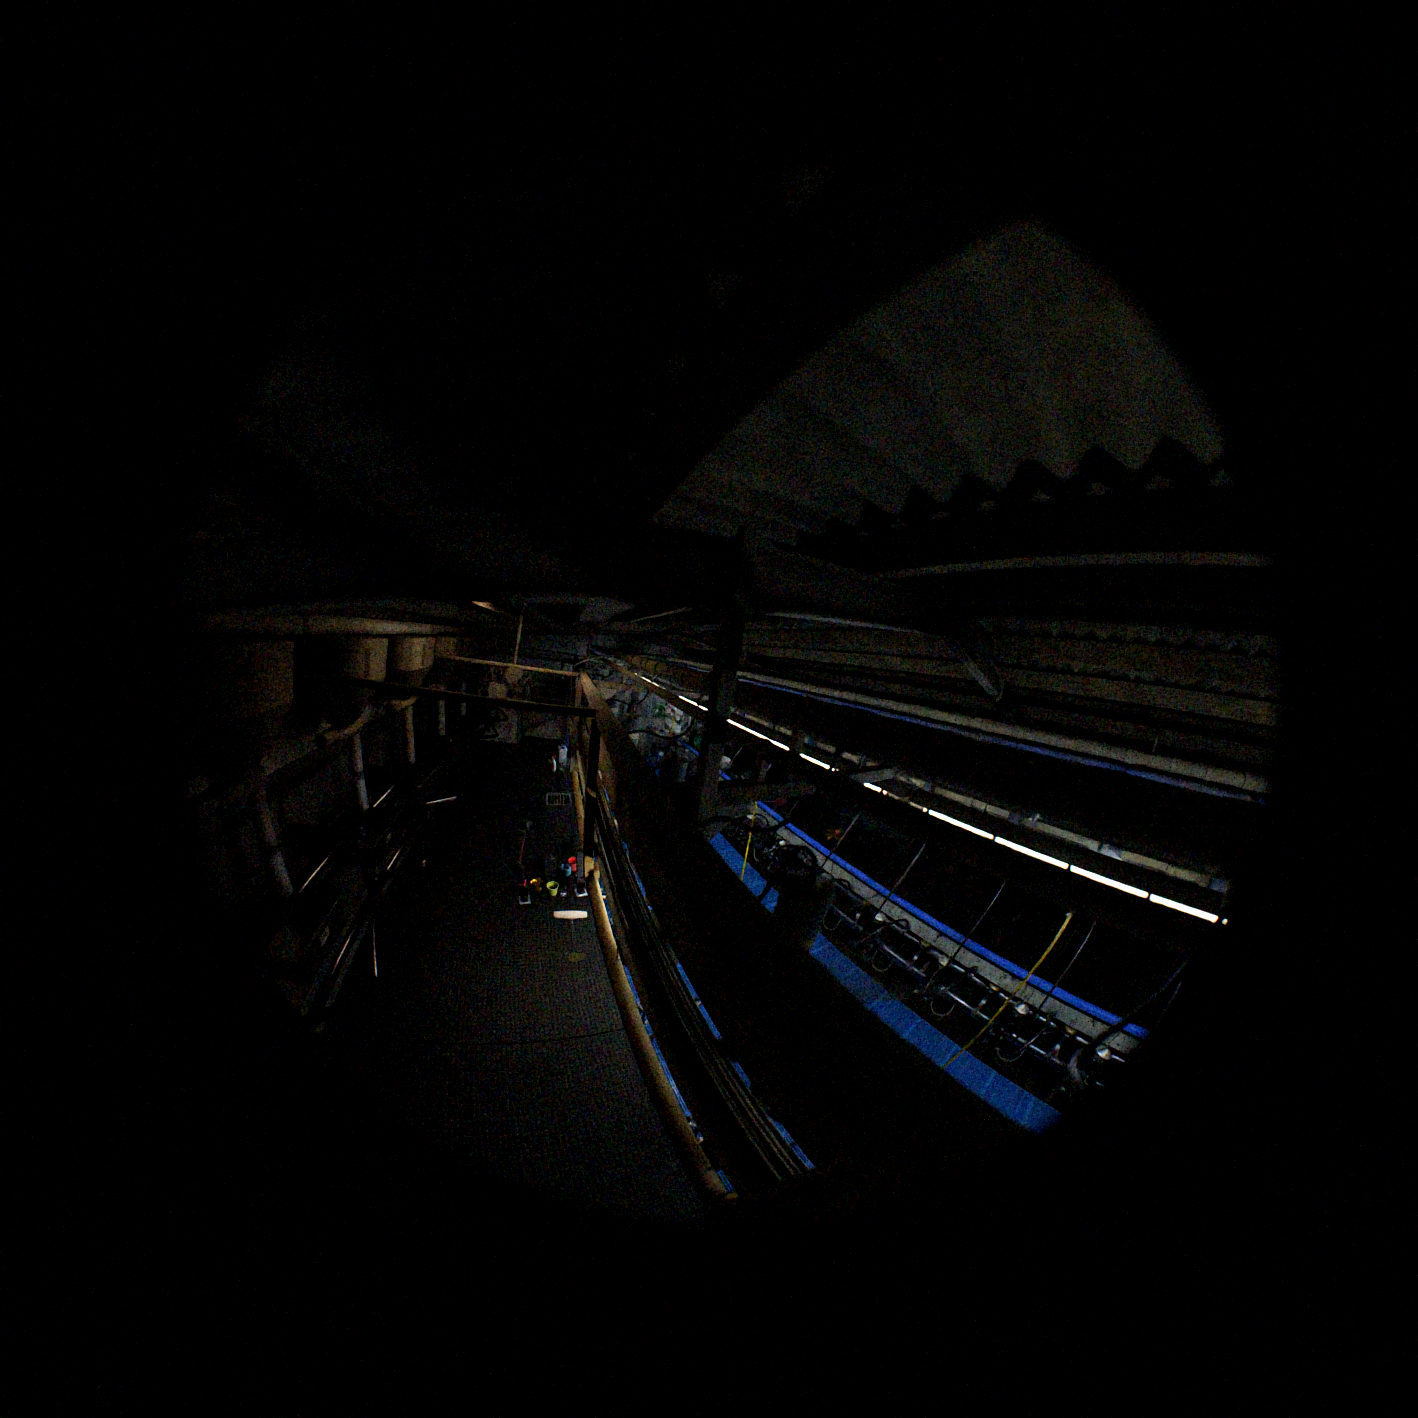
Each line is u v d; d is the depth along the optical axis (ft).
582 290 0.545
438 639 6.694
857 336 0.745
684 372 0.891
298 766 2.108
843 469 1.846
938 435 1.341
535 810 9.556
